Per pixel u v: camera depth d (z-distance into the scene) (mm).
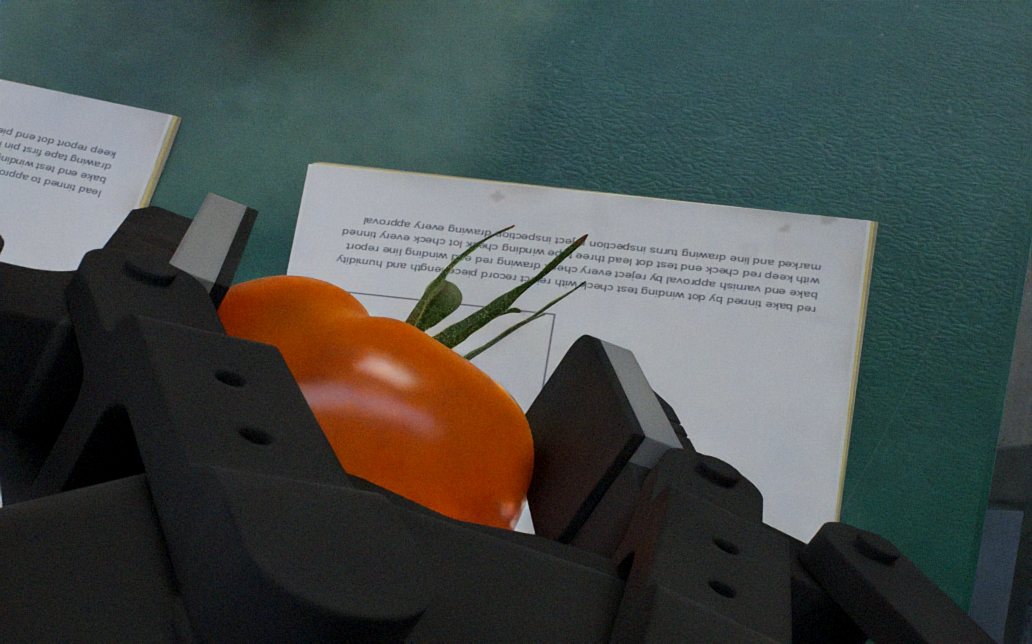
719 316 329
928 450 323
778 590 103
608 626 97
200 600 73
